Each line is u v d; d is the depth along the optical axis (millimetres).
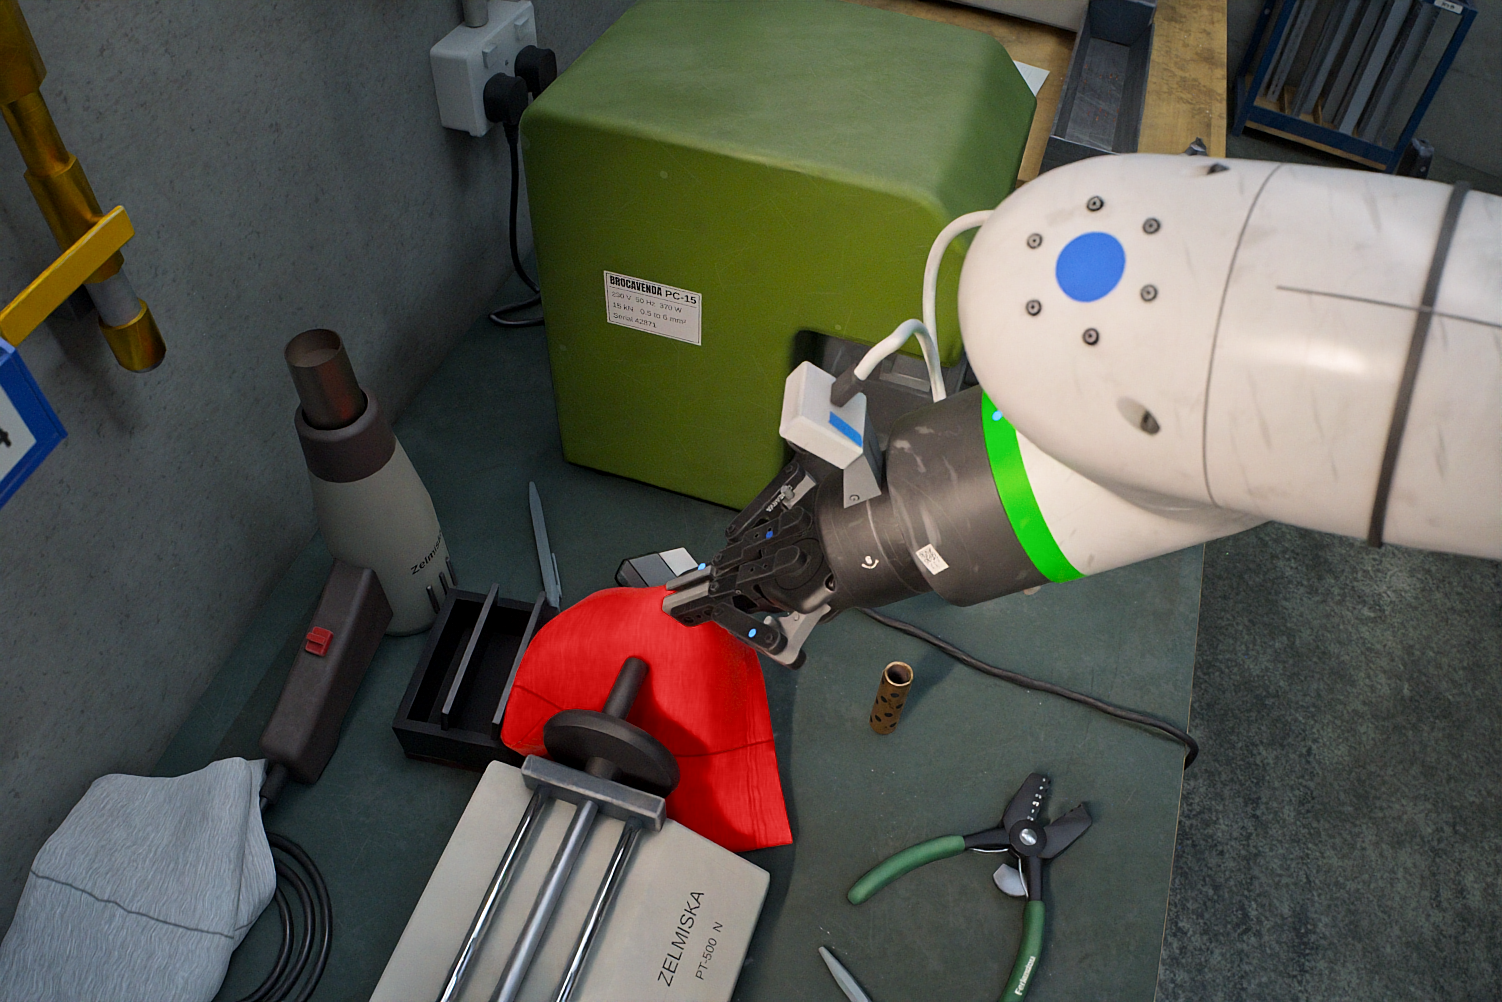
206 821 609
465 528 806
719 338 671
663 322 673
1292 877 1673
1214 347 252
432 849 660
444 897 573
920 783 715
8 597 521
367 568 669
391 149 744
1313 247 236
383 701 717
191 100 533
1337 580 2044
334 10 621
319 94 640
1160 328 260
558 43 935
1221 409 259
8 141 426
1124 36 1345
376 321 807
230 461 684
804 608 510
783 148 553
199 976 570
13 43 361
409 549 672
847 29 645
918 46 639
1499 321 213
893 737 733
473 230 909
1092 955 655
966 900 670
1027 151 1186
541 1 875
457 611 721
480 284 956
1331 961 1594
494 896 560
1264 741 1817
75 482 548
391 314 825
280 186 638
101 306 481
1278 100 3107
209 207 581
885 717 712
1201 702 1852
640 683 604
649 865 594
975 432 433
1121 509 406
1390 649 1958
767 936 647
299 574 770
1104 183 273
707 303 649
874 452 466
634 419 761
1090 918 669
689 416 741
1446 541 252
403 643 744
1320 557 2075
